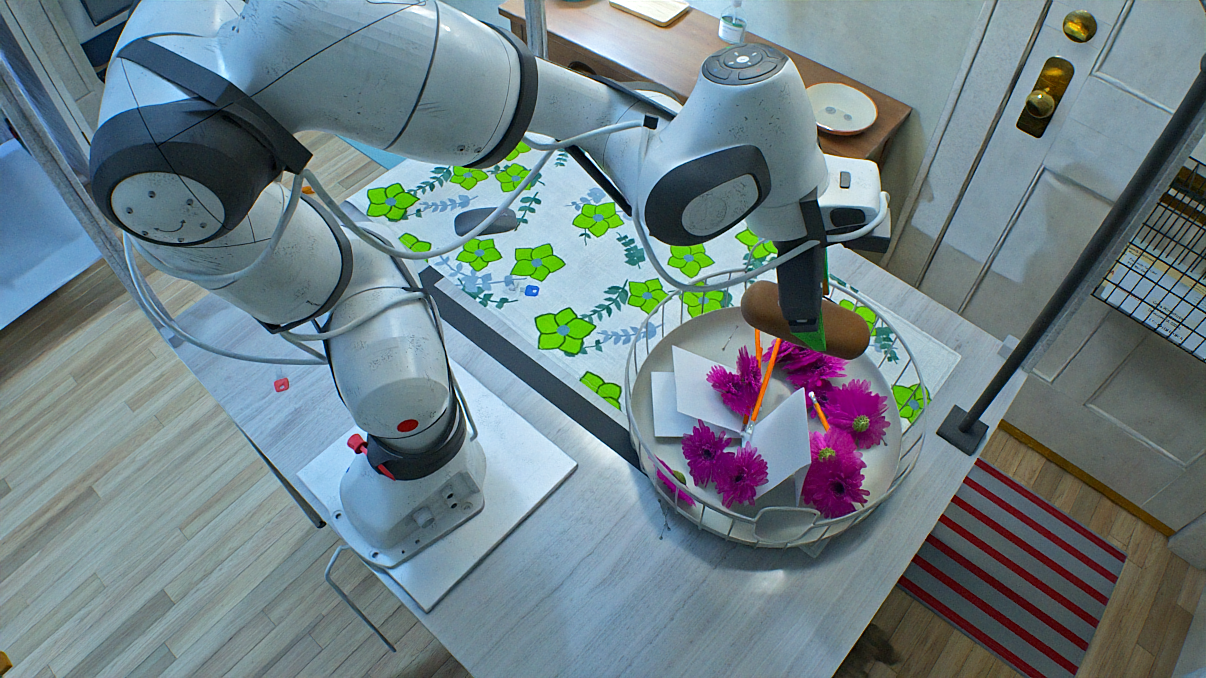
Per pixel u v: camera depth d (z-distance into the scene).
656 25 1.739
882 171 1.757
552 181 1.405
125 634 1.700
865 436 1.054
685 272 1.274
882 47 1.549
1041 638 1.672
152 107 0.422
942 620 1.713
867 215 0.671
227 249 0.572
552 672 0.905
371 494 0.942
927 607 1.729
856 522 0.959
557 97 0.643
